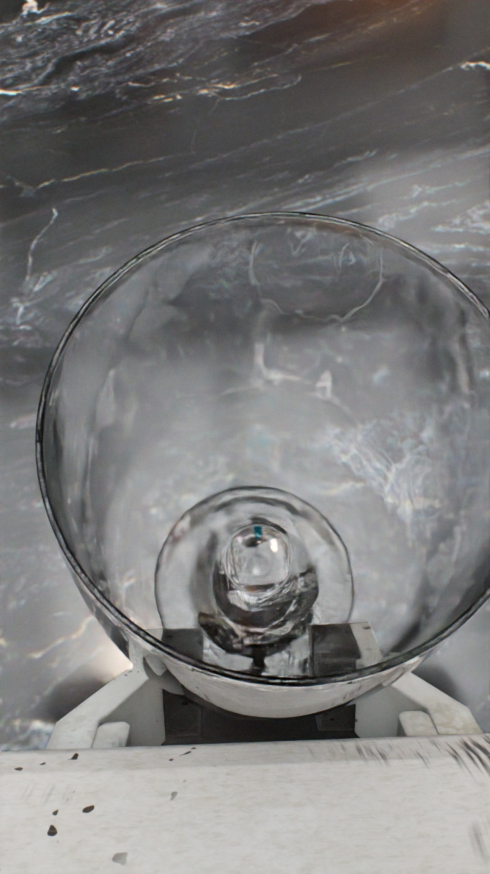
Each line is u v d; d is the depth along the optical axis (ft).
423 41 0.932
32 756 0.287
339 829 0.243
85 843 0.239
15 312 0.757
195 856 0.233
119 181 0.831
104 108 0.878
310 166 0.843
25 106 0.878
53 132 0.861
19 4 0.953
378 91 0.894
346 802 0.256
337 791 0.261
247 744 0.294
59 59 0.911
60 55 0.914
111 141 0.856
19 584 0.640
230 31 0.936
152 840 0.240
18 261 0.783
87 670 0.611
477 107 0.885
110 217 0.809
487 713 0.600
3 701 0.600
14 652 0.617
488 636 0.626
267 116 0.875
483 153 0.854
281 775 0.270
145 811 0.253
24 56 0.913
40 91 0.888
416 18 0.949
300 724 0.596
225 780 0.268
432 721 0.339
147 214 0.812
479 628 0.629
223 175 0.836
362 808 0.253
